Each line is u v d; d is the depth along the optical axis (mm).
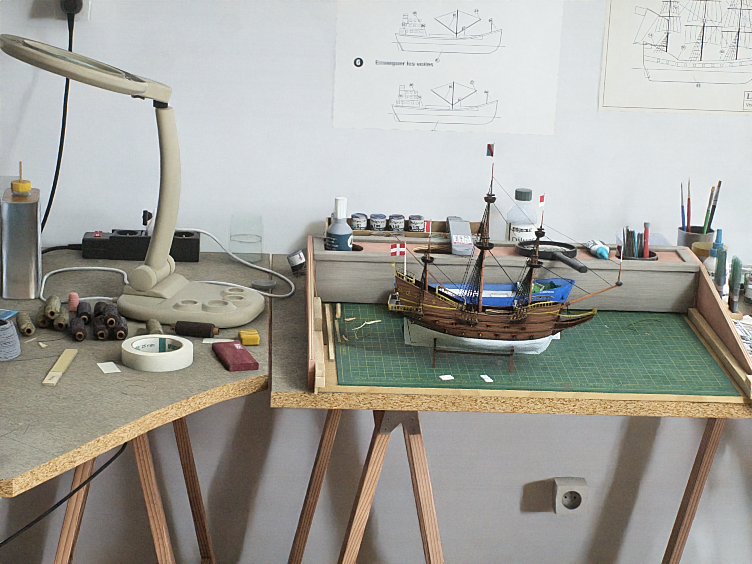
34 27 3244
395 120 3326
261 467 3498
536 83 3322
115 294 3047
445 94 3318
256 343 2798
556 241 3408
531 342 2687
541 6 3284
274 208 3359
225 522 3524
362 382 2611
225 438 3477
